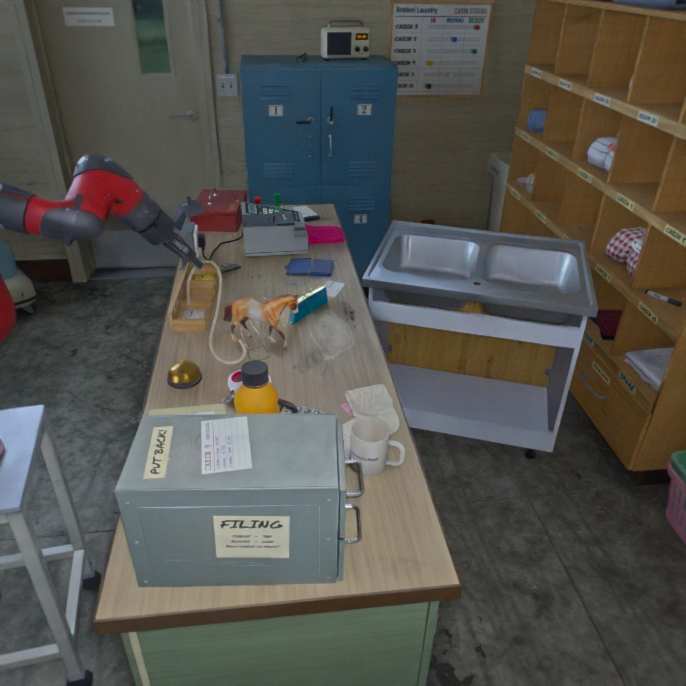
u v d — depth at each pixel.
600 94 2.526
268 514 0.935
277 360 1.604
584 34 2.852
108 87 3.559
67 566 2.142
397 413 1.424
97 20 3.376
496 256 2.516
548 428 2.629
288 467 0.947
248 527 0.946
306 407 1.438
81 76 3.512
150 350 3.319
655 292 2.381
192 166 3.854
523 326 2.277
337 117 3.223
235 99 3.534
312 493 0.915
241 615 1.003
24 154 3.552
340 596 1.013
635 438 2.390
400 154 3.820
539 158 3.142
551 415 2.600
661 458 2.437
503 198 3.742
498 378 2.938
